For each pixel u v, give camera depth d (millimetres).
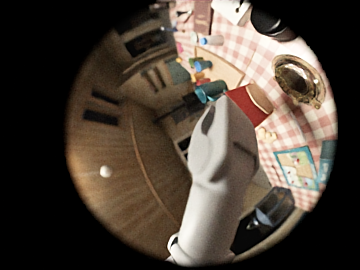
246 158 72
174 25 291
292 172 201
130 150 1303
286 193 214
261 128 328
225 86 407
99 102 860
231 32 154
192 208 52
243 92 243
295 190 179
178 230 823
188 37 351
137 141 1618
